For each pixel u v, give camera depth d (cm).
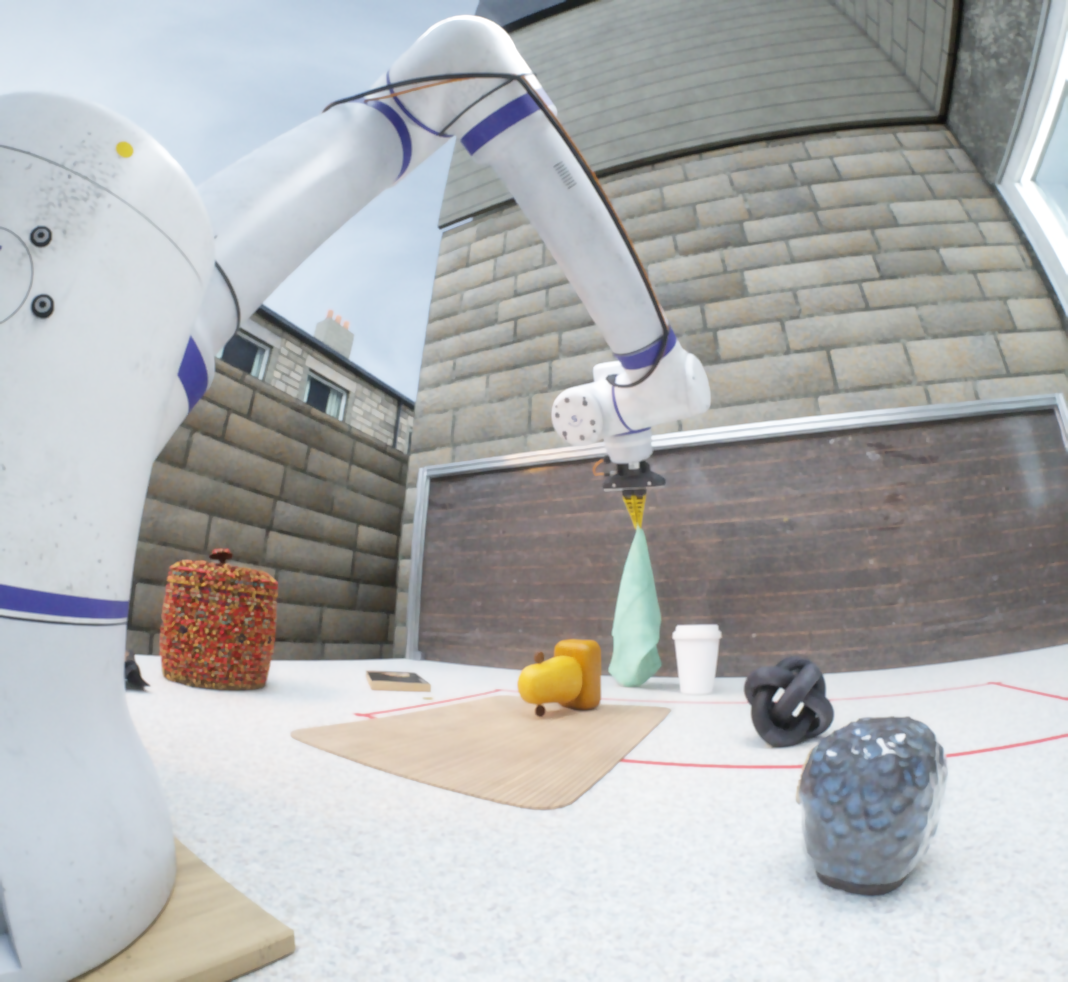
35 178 8.2
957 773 23.2
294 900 14.4
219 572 57.9
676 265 165.6
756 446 111.0
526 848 22.3
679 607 109.6
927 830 12.7
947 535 84.4
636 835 23.7
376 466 228.4
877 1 118.3
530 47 261.3
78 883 6.8
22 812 6.5
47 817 7.1
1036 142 78.5
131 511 14.2
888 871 12.5
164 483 130.6
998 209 109.2
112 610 12.8
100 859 8.0
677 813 26.7
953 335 113.7
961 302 113.7
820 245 141.2
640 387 71.9
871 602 89.6
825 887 14.8
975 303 110.9
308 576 183.8
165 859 11.2
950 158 121.4
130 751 12.3
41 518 9.5
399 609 179.9
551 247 59.7
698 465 116.6
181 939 8.9
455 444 189.1
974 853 13.1
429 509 150.6
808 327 137.5
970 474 84.3
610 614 116.7
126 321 12.3
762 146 161.9
